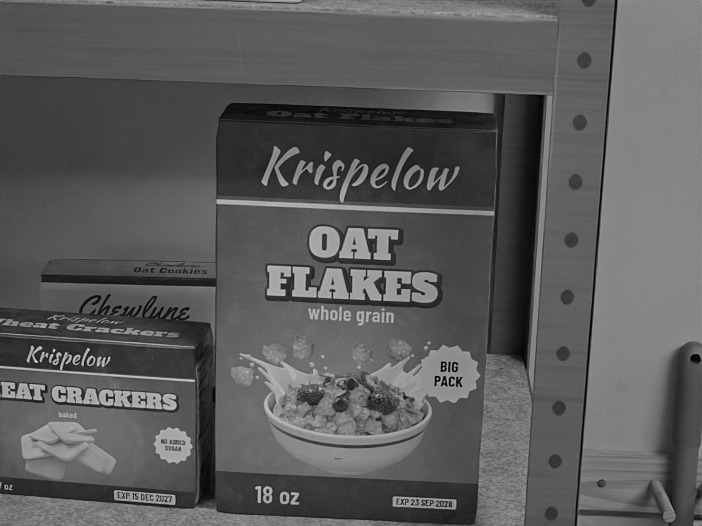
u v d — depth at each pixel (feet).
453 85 3.196
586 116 3.203
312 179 3.557
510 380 4.699
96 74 3.215
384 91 4.748
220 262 3.627
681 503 4.967
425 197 3.555
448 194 3.551
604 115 3.201
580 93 3.190
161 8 3.172
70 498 3.854
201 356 3.773
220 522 3.766
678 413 4.924
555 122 3.209
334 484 3.771
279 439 3.744
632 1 4.645
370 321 3.646
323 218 3.582
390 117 3.619
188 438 3.770
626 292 4.904
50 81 4.775
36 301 4.981
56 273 4.375
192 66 3.203
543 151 4.618
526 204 4.773
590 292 3.311
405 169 3.539
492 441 4.268
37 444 3.821
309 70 3.197
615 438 5.047
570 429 3.402
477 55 3.177
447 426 3.713
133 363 3.731
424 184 3.547
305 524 3.769
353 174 3.548
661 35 4.671
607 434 5.044
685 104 4.728
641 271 4.883
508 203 4.774
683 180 4.795
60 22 3.187
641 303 4.913
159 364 3.724
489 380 4.694
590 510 5.122
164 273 4.401
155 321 3.877
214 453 4.140
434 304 3.627
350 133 3.522
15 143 4.835
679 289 4.896
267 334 3.670
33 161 4.849
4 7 3.182
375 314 3.640
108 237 4.912
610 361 4.972
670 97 4.723
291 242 3.602
